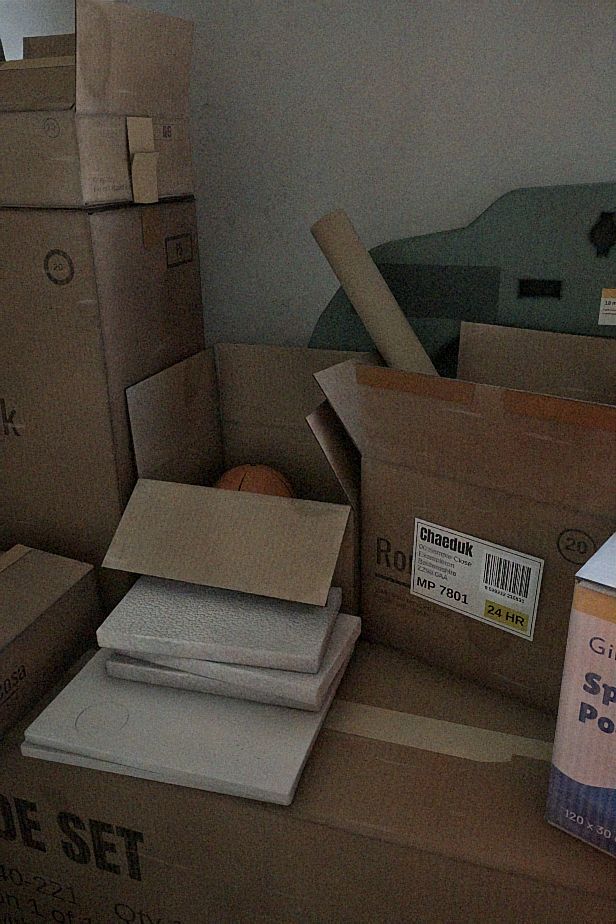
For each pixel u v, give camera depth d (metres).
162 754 0.760
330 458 0.887
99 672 0.881
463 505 0.818
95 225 0.850
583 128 1.031
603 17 0.978
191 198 1.066
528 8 1.002
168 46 0.892
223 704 0.826
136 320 0.953
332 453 0.896
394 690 0.879
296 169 1.178
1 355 0.943
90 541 1.006
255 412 1.170
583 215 0.928
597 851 0.674
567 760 0.664
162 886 0.827
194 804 0.762
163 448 1.034
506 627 0.833
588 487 0.723
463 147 1.089
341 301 1.069
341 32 1.087
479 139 1.078
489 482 0.789
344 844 0.716
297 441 1.162
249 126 1.178
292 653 0.799
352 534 0.903
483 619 0.849
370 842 0.705
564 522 0.754
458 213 1.123
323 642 0.820
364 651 0.948
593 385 0.925
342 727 0.825
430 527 0.853
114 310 0.904
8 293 0.907
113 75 0.823
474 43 1.037
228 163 1.210
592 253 0.941
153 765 0.750
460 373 1.029
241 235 1.247
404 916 0.728
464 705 0.853
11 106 0.820
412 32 1.057
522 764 0.770
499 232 0.967
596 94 1.012
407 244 1.011
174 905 0.833
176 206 1.019
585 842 0.678
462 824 0.704
